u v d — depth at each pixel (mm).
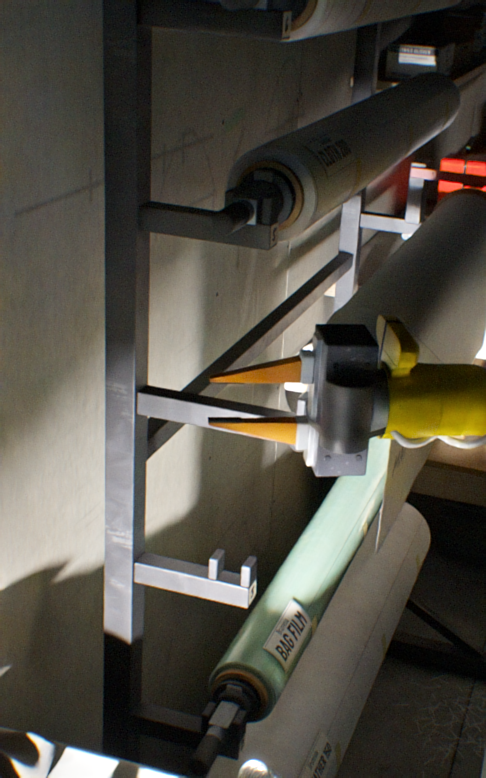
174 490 1875
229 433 2109
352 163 1402
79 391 1462
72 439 1468
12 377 1290
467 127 4286
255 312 2130
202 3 1149
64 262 1361
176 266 1706
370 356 993
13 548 1368
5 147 1193
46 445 1401
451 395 1023
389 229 2295
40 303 1322
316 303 2562
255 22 1139
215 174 1797
